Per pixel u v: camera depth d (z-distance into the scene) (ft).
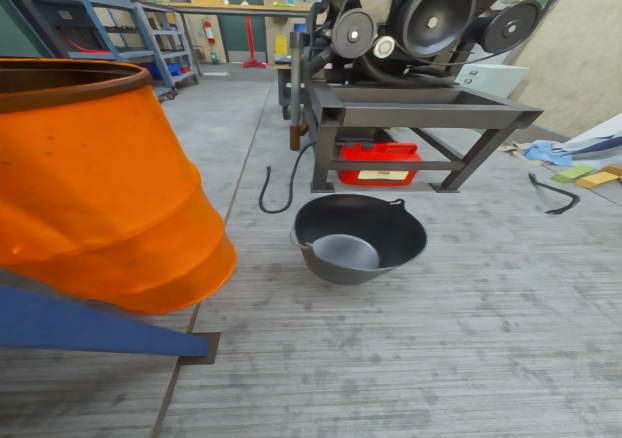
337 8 3.271
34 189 0.685
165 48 8.823
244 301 1.940
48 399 1.397
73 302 1.894
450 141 5.108
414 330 1.784
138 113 0.832
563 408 1.427
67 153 0.681
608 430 1.351
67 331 0.600
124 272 1.179
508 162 4.302
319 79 3.281
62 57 2.107
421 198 3.258
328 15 3.625
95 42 6.131
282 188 3.375
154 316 1.819
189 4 7.757
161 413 1.373
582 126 5.335
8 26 4.645
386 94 3.053
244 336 1.716
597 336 1.783
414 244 1.806
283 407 1.396
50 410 1.358
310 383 1.495
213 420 1.341
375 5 2.353
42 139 0.623
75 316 0.622
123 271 1.169
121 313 1.831
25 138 0.598
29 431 1.285
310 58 3.508
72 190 0.751
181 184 1.161
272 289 2.038
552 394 1.482
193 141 4.724
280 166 3.933
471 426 1.349
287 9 7.930
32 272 1.003
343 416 1.370
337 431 1.317
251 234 2.587
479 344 1.714
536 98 6.322
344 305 1.934
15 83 1.158
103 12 7.878
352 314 1.874
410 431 1.325
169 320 1.797
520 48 6.750
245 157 4.181
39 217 0.753
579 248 2.544
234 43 16.189
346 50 2.374
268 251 2.392
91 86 0.651
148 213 1.014
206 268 1.691
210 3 7.861
